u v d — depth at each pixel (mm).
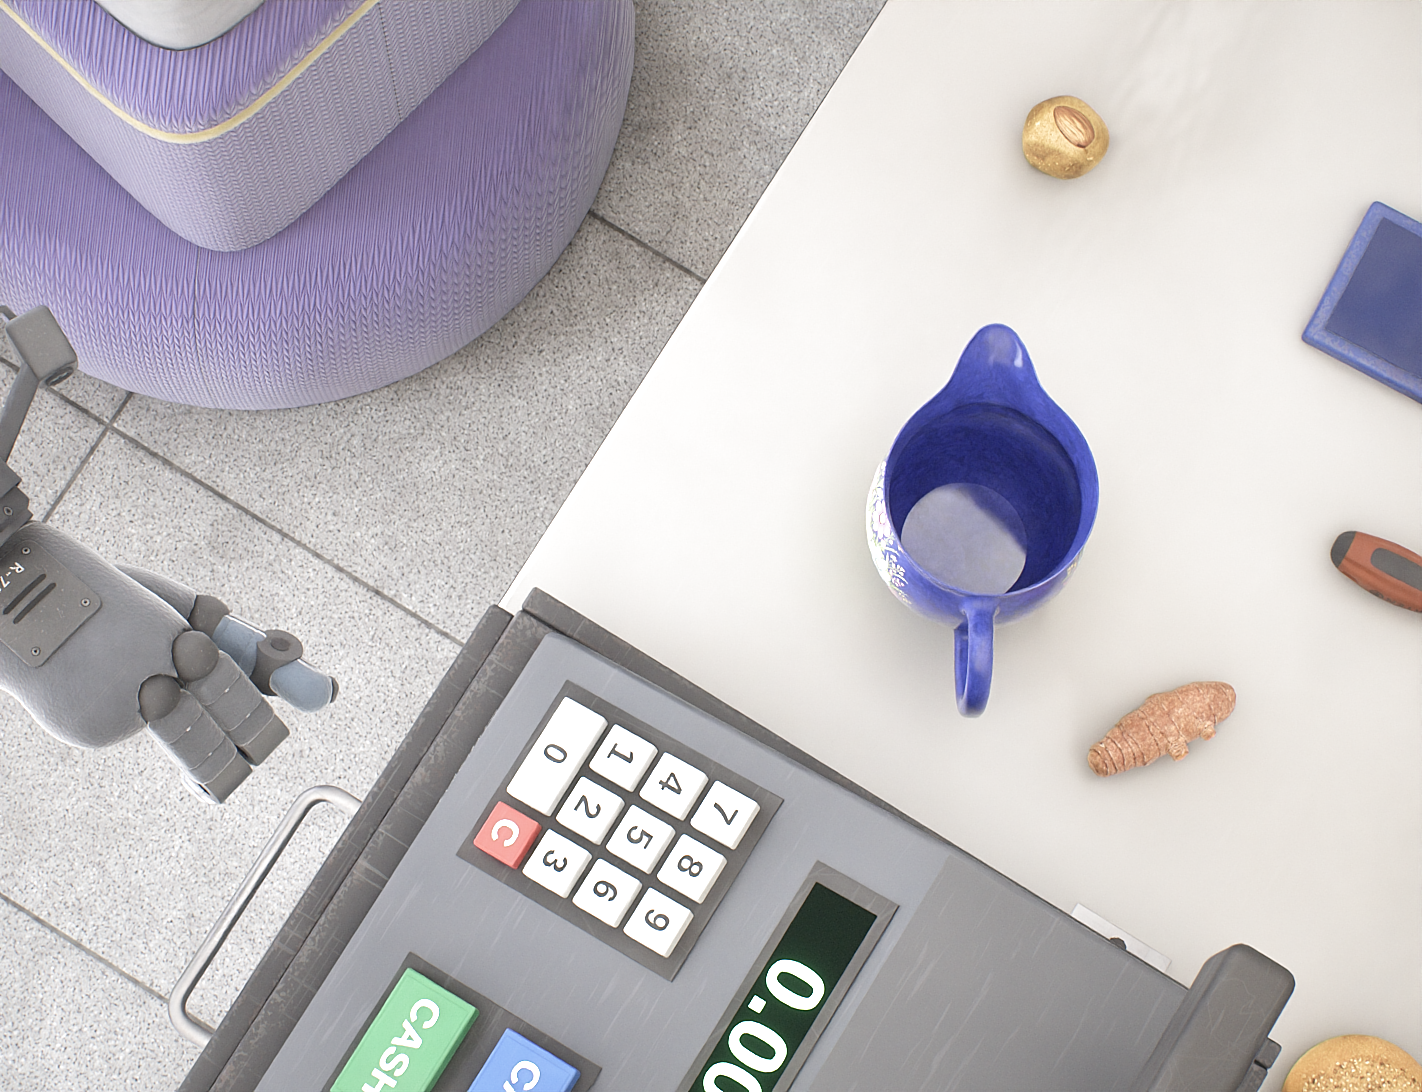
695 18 2613
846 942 1363
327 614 2506
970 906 1359
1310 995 1545
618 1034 1373
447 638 2504
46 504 2518
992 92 1634
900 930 1358
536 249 2474
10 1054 2431
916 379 1602
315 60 2161
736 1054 1357
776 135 2594
